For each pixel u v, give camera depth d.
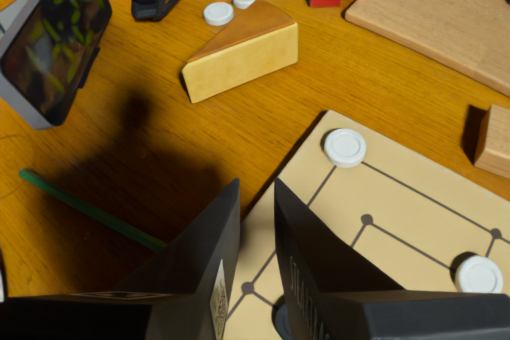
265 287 0.230
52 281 0.252
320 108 0.309
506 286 0.218
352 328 0.056
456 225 0.241
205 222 0.098
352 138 0.270
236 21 0.301
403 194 0.254
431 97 0.309
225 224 0.097
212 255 0.085
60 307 0.051
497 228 0.237
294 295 0.097
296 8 0.374
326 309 0.069
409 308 0.051
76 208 0.271
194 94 0.309
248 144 0.296
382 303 0.052
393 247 0.237
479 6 0.348
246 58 0.304
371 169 0.265
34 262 0.259
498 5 0.348
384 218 0.247
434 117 0.299
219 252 0.092
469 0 0.353
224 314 0.102
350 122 0.286
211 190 0.279
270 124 0.304
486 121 0.273
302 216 0.101
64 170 0.296
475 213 0.244
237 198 0.111
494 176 0.269
